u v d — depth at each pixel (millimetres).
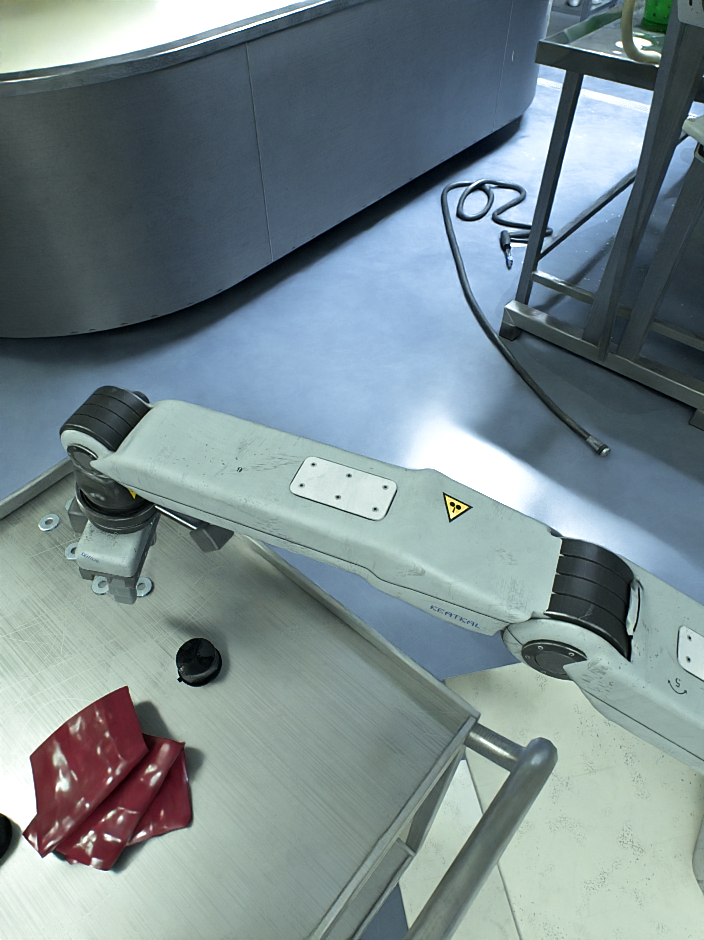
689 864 617
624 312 2014
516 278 2459
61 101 1546
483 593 358
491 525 386
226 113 1827
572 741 694
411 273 2490
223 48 1714
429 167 2765
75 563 696
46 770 541
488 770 676
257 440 417
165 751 528
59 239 1788
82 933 479
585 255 2562
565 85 1720
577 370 2099
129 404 438
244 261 2184
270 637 636
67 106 1559
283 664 617
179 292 2067
